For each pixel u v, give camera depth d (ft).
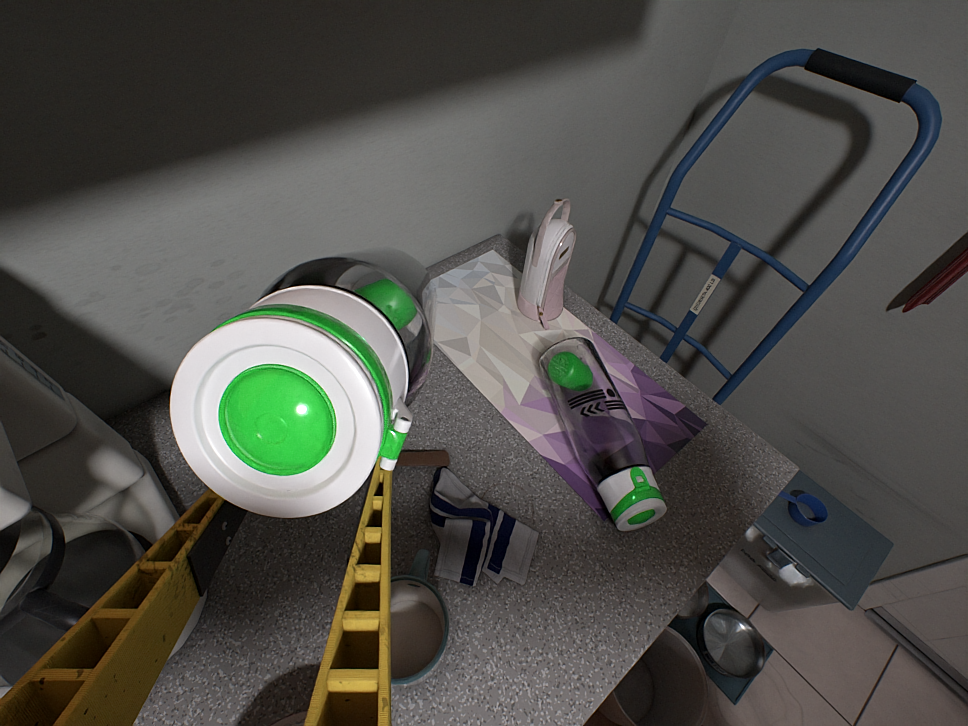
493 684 1.461
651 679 3.981
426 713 1.408
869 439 3.640
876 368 3.351
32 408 1.217
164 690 1.409
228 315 2.021
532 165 2.676
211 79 1.425
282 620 1.539
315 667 1.464
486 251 2.765
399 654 1.480
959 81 2.382
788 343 3.780
